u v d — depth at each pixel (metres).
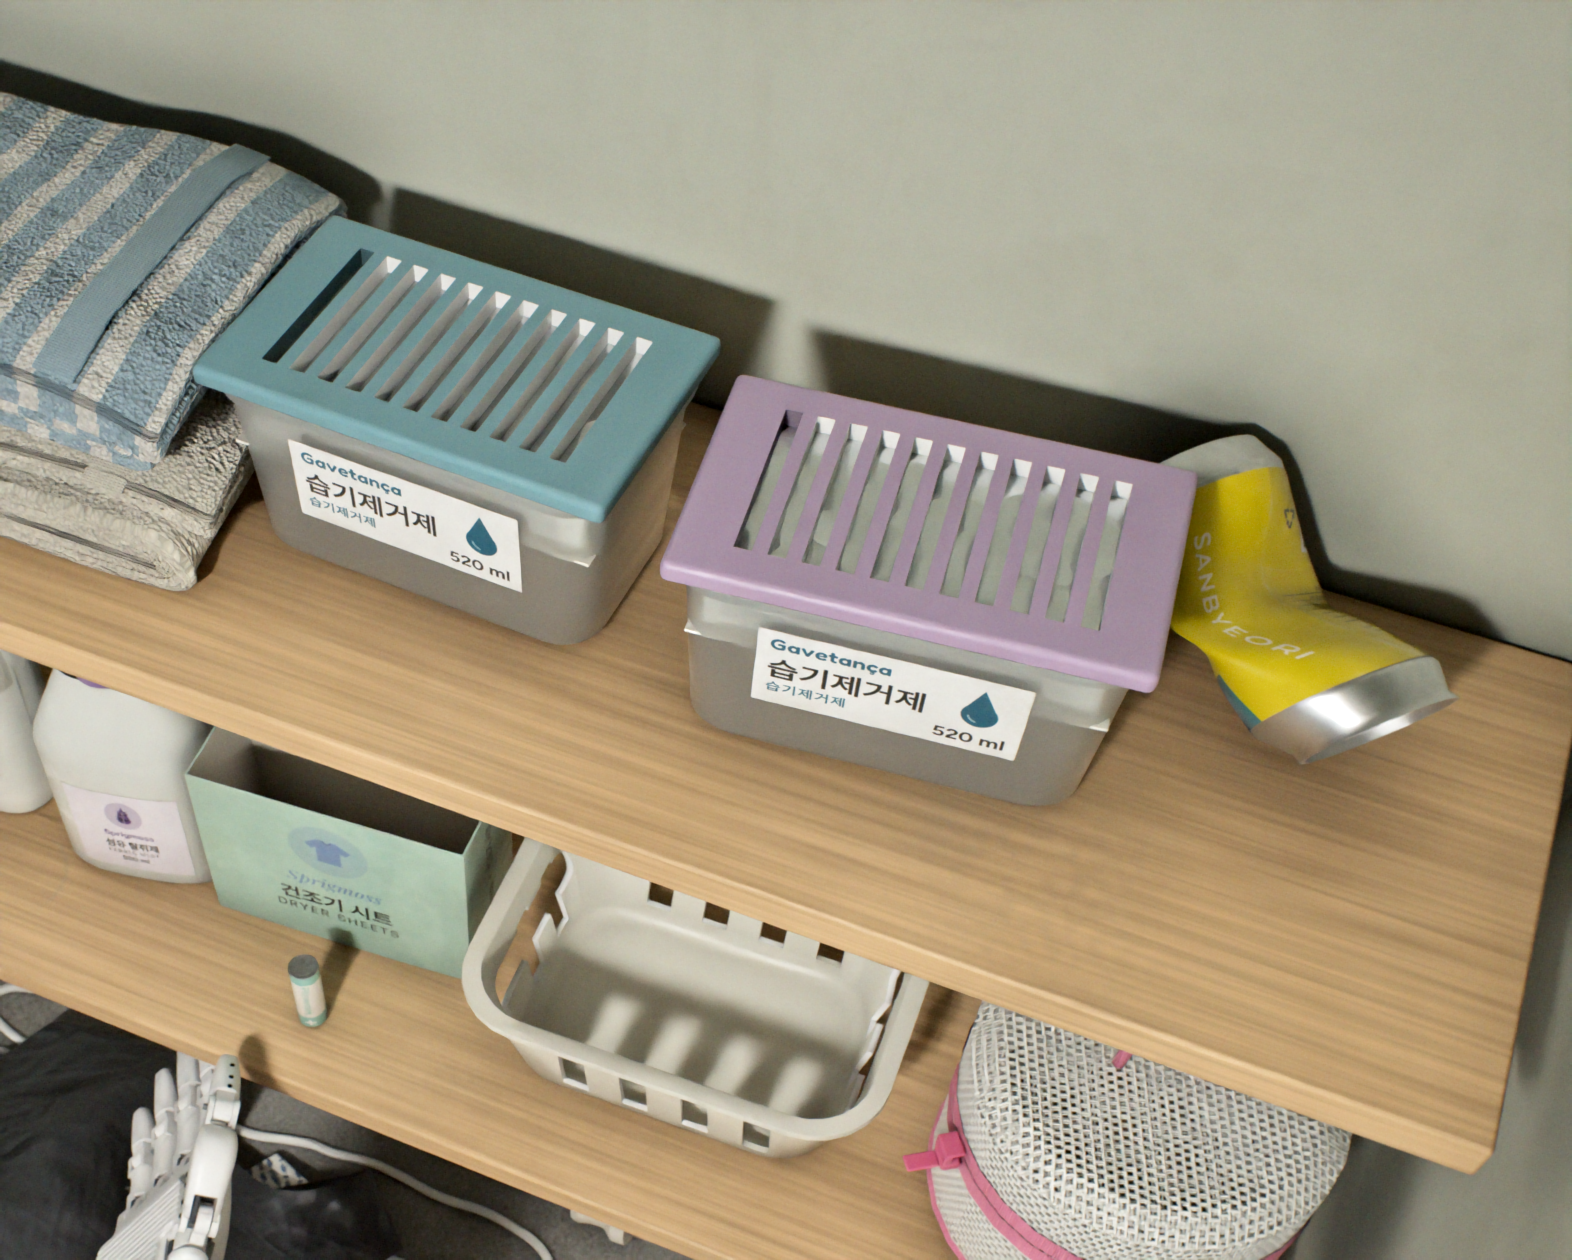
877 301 0.735
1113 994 0.642
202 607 0.741
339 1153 1.374
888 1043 0.891
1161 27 0.608
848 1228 0.923
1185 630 0.673
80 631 0.734
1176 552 0.630
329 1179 1.348
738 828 0.681
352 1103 0.961
